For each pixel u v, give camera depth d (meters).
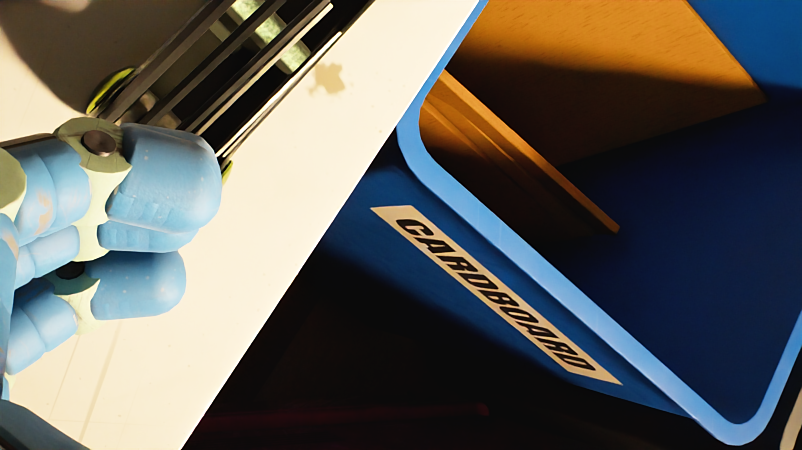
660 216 0.900
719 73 0.815
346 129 0.223
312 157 0.218
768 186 0.804
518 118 1.026
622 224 0.943
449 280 0.725
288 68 0.204
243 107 0.208
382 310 1.035
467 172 0.932
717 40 0.785
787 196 0.776
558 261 0.992
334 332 1.192
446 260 0.673
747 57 0.788
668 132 0.920
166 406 0.198
